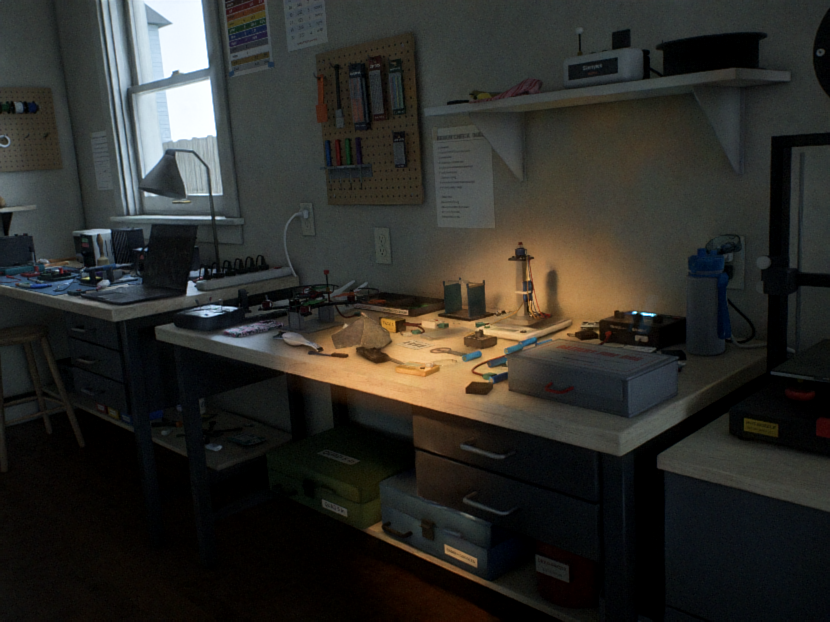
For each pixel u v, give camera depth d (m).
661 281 1.796
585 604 1.715
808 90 1.504
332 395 2.678
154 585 2.301
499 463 1.398
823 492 1.020
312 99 2.582
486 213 2.134
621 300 1.881
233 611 2.138
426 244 2.322
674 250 1.760
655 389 1.272
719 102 1.532
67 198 4.038
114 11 3.562
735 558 1.125
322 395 2.842
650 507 1.390
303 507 2.757
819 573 1.042
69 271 3.343
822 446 1.120
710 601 1.166
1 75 3.771
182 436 3.019
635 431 1.198
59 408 3.466
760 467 1.110
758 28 1.549
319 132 2.587
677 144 1.711
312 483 2.270
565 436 1.241
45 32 3.892
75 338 2.680
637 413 1.241
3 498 3.017
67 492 3.033
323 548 2.454
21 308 3.928
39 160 3.905
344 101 2.437
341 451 2.402
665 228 1.766
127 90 3.637
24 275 3.275
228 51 2.880
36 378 3.647
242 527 2.635
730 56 1.420
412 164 2.273
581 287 1.956
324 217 2.648
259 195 2.904
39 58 3.884
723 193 1.657
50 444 3.602
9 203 3.846
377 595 2.168
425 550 2.003
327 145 2.488
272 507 2.775
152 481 2.491
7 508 2.921
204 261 3.283
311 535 2.545
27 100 3.841
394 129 2.300
